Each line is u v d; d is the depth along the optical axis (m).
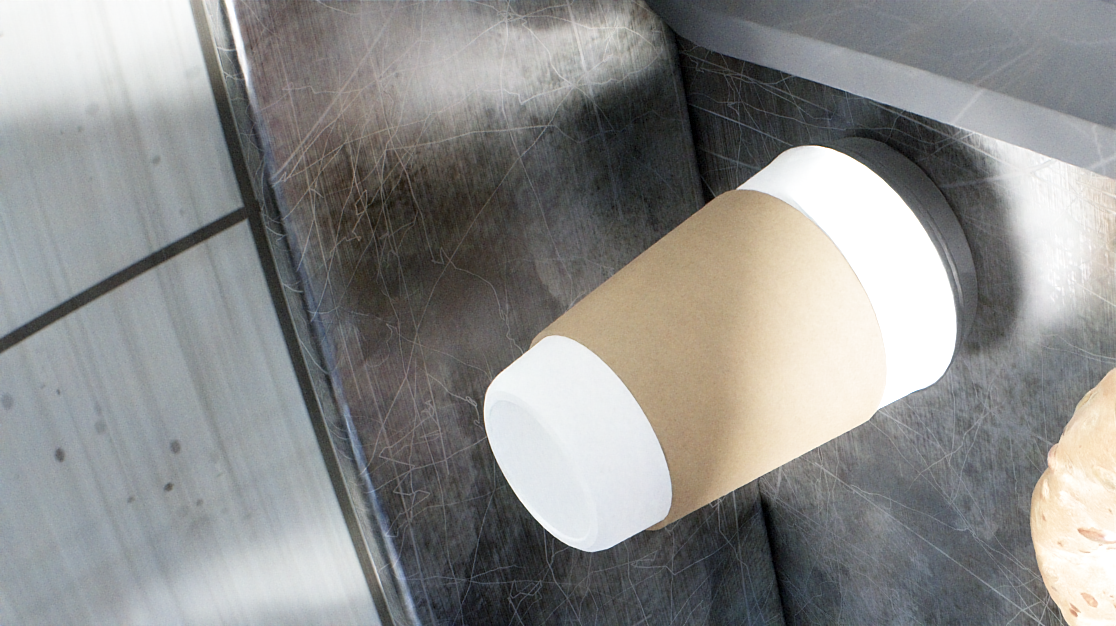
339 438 0.413
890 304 0.376
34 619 0.380
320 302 0.389
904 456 0.458
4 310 0.343
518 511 0.459
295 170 0.369
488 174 0.408
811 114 0.409
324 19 0.356
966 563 0.463
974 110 0.337
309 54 0.358
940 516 0.460
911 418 0.446
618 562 0.492
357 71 0.369
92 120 0.340
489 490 0.449
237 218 0.380
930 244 0.379
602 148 0.429
